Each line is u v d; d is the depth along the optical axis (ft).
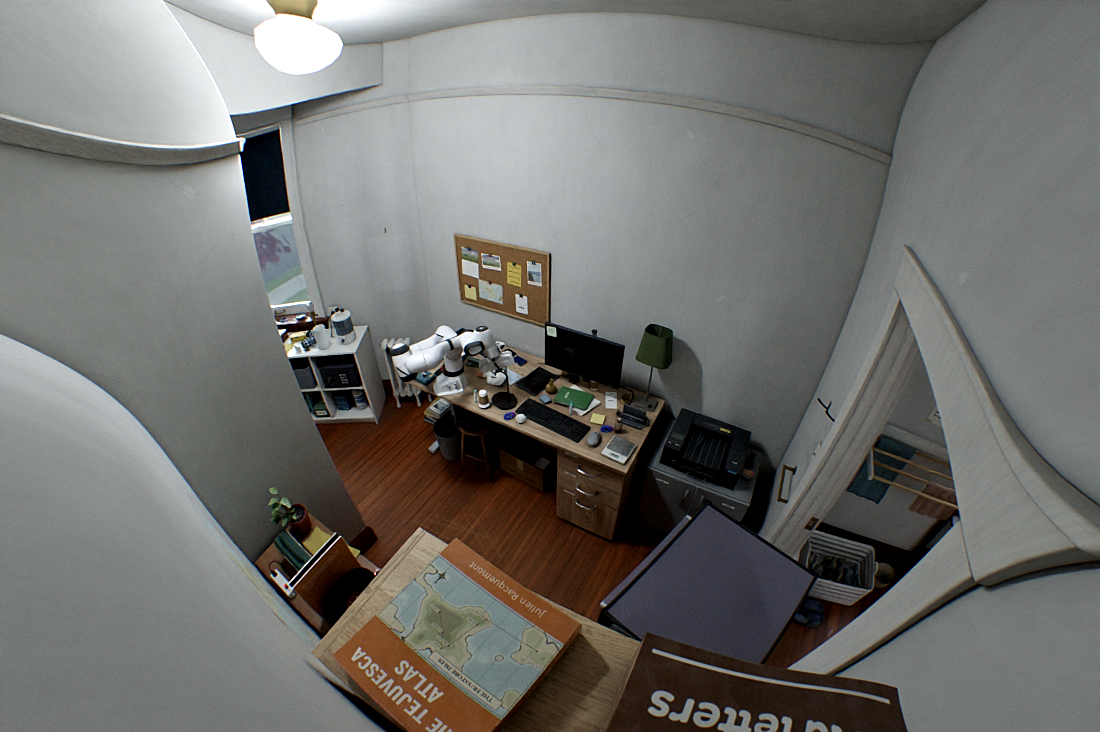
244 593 1.730
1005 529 1.205
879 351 3.928
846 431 4.597
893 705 1.132
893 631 1.697
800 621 7.193
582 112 6.286
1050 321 1.352
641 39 5.118
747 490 7.571
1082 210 1.421
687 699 1.279
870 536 8.170
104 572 0.617
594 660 1.772
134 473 1.379
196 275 3.628
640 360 7.837
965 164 2.296
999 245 1.767
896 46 3.635
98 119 2.657
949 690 1.242
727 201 6.124
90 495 0.862
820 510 5.410
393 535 8.697
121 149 2.711
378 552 8.327
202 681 0.540
